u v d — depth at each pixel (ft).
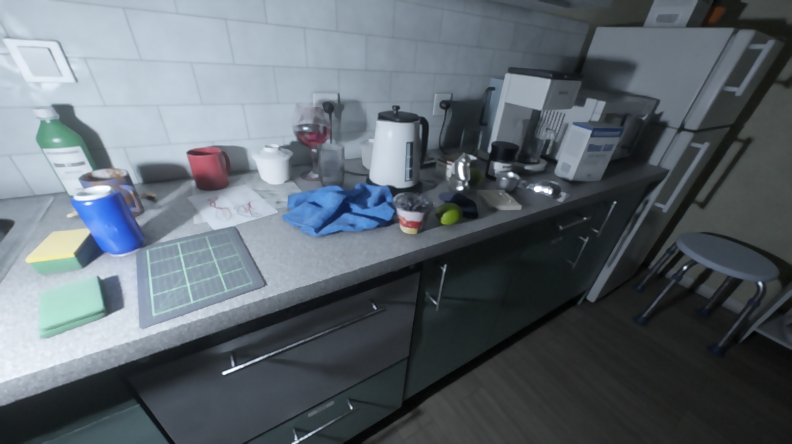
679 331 5.786
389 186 2.823
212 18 2.427
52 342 1.335
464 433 3.925
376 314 2.259
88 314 1.412
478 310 3.592
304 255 2.014
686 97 4.194
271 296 1.680
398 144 2.644
